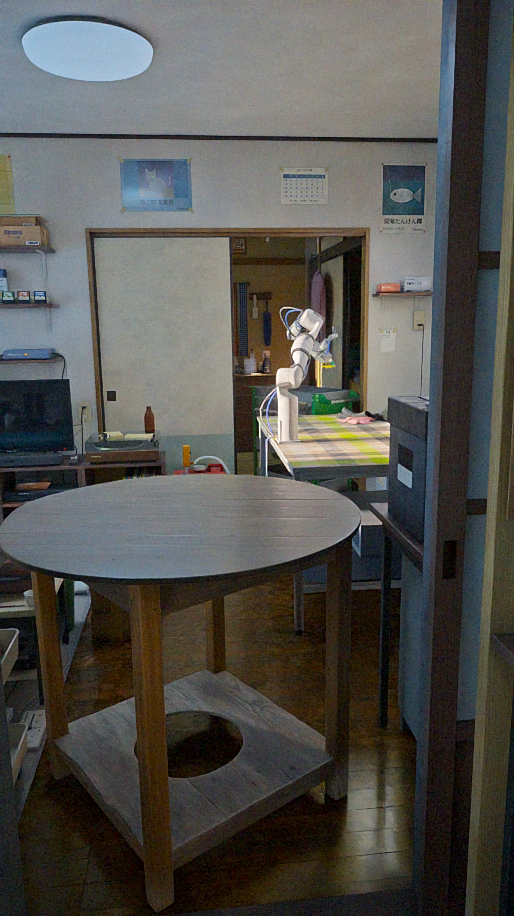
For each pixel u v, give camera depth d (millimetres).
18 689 2371
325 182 4141
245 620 2899
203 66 2918
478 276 1157
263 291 6676
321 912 1467
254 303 6639
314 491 1915
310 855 1623
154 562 1373
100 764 1767
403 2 2355
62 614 2610
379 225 4230
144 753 1398
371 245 4249
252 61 2871
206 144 4023
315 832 1696
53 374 4183
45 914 1473
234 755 2001
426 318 4380
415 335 4394
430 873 1378
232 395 4358
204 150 4028
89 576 1308
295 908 1478
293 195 4135
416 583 1909
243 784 1682
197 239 4143
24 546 1498
